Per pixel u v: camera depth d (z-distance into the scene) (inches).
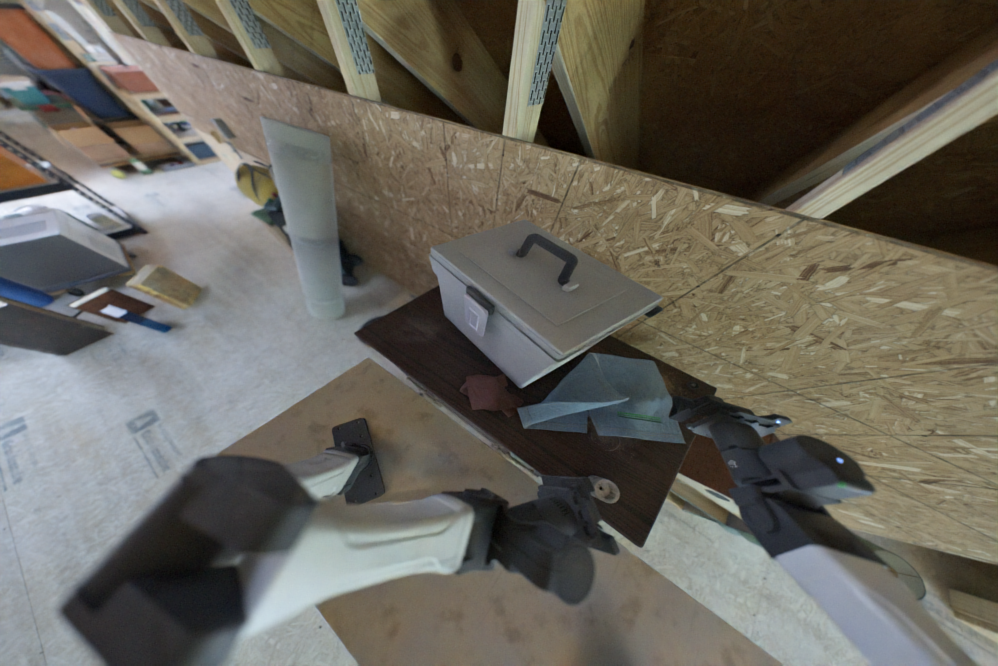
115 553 5.59
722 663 14.30
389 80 46.96
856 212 38.42
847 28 17.46
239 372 54.38
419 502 10.07
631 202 19.89
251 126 50.77
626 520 17.36
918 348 16.42
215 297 67.33
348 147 36.66
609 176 19.40
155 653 4.35
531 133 22.88
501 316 15.28
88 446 44.52
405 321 27.36
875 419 21.62
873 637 7.59
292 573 5.58
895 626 7.36
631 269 24.48
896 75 19.04
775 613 35.44
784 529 10.21
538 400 22.44
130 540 5.70
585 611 15.32
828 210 14.42
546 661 14.08
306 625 32.93
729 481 27.07
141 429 46.57
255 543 5.22
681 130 35.56
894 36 16.91
